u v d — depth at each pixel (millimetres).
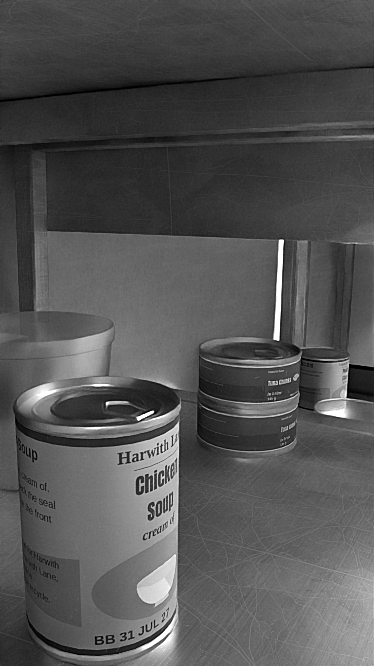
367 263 2434
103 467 240
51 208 821
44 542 252
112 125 610
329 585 318
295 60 473
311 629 283
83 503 243
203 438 503
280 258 1860
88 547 247
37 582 260
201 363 498
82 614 253
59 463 241
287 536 366
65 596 253
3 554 342
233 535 367
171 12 360
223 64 492
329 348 1765
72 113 630
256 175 676
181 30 398
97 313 1062
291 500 412
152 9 355
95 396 287
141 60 483
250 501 410
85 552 247
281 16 364
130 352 1170
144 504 251
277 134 626
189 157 711
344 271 2419
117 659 259
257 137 637
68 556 249
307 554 347
